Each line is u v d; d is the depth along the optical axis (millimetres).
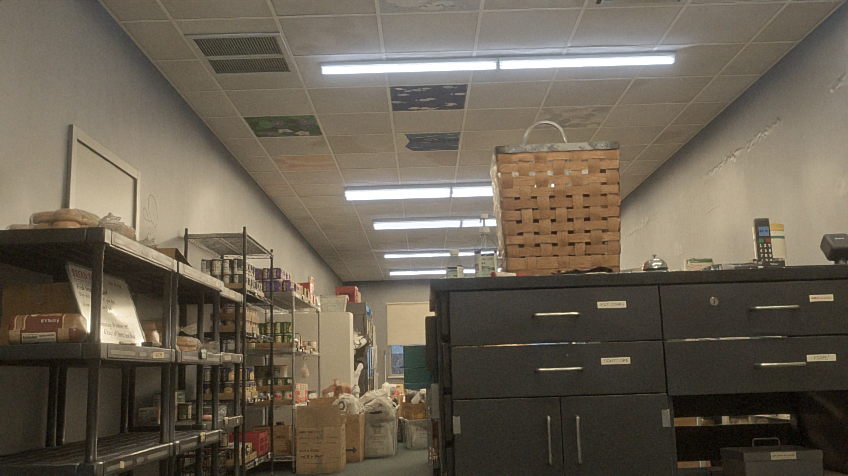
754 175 6282
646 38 5345
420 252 14134
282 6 4726
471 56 5557
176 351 3837
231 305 7526
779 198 5859
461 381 2394
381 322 18132
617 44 5432
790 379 2394
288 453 7111
